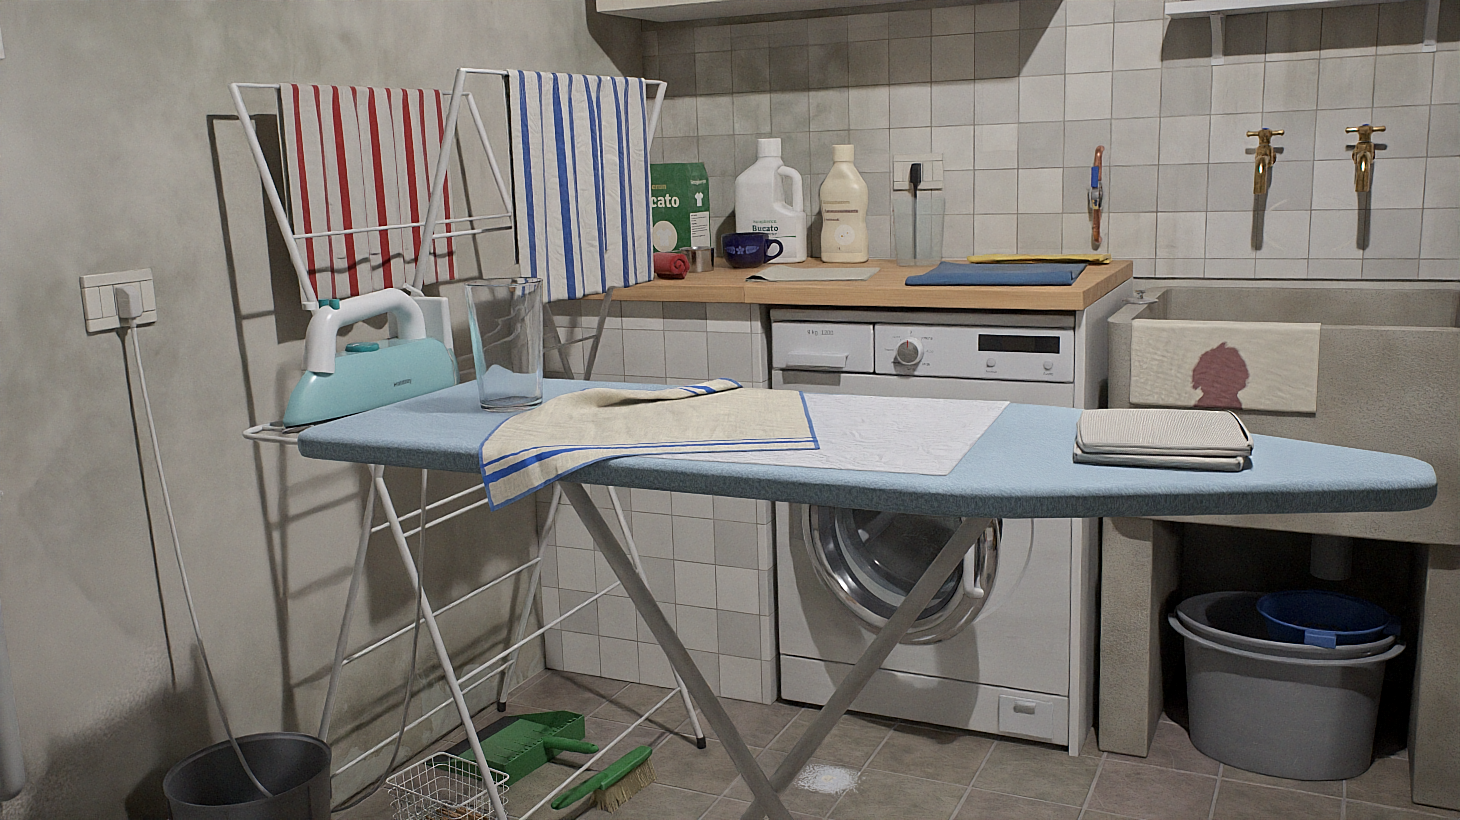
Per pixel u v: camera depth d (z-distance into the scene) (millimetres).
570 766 2533
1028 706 2509
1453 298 2571
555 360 2843
